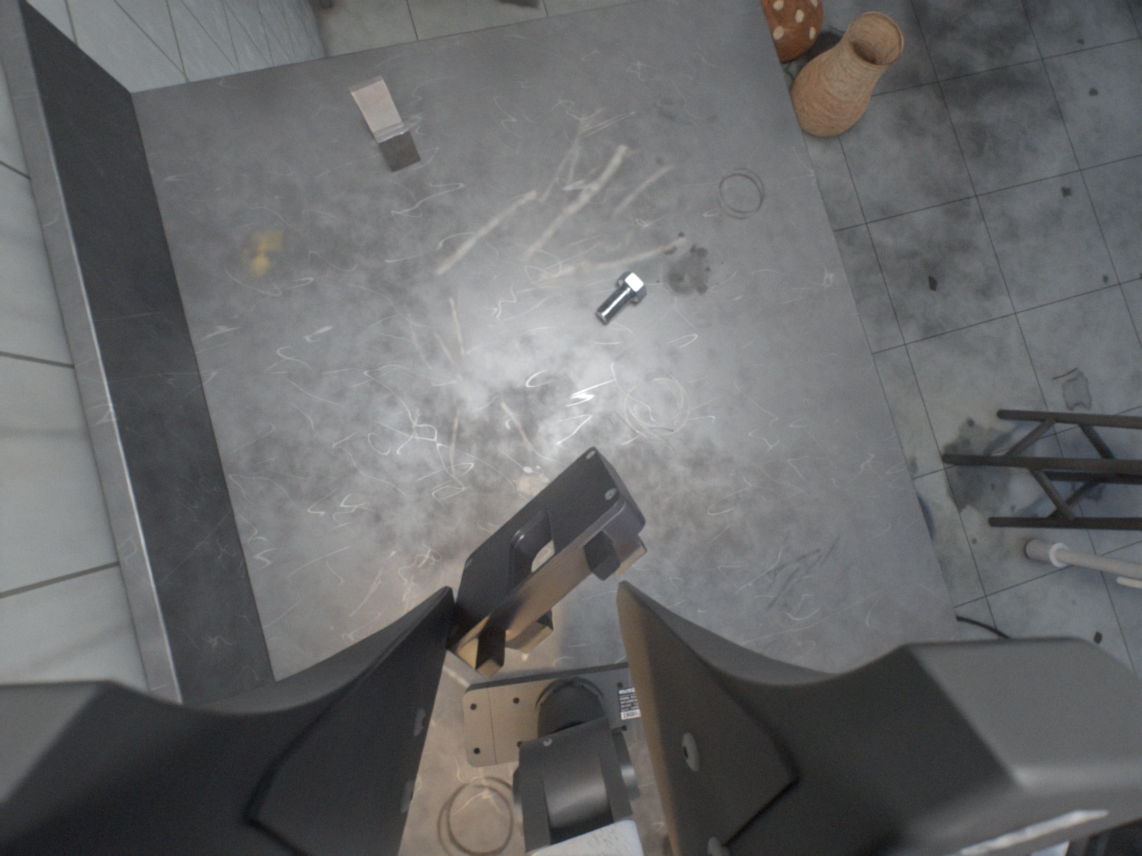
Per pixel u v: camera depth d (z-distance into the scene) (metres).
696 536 0.416
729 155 0.446
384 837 0.084
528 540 0.151
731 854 0.069
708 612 0.412
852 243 1.415
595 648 0.401
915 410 1.393
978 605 1.366
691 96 0.447
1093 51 1.545
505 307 0.415
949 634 0.430
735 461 0.424
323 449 0.393
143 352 0.335
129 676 0.280
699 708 0.077
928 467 1.384
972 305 1.436
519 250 0.420
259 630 0.374
